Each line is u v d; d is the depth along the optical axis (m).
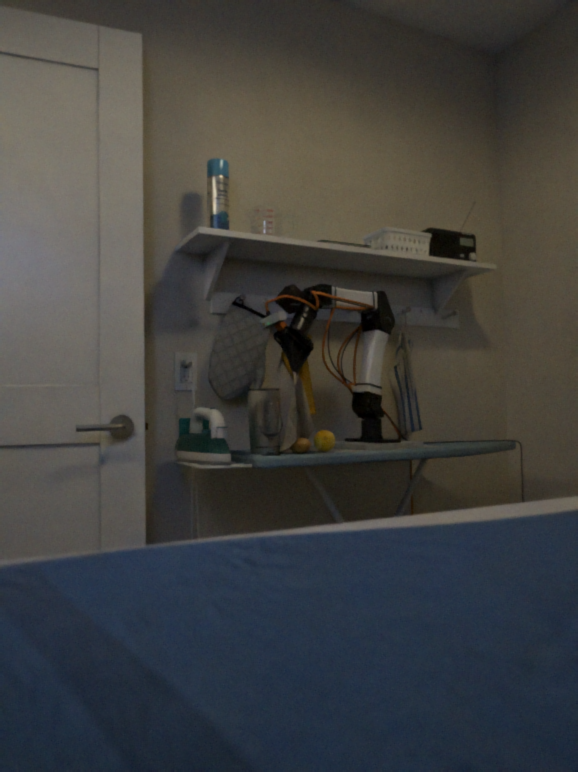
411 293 2.277
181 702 0.183
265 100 2.036
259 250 1.867
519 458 2.413
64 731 0.166
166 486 1.829
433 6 2.218
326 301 1.776
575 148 2.193
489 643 0.227
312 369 2.072
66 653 0.220
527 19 2.301
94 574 0.330
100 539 1.605
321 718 0.174
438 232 2.146
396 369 2.208
